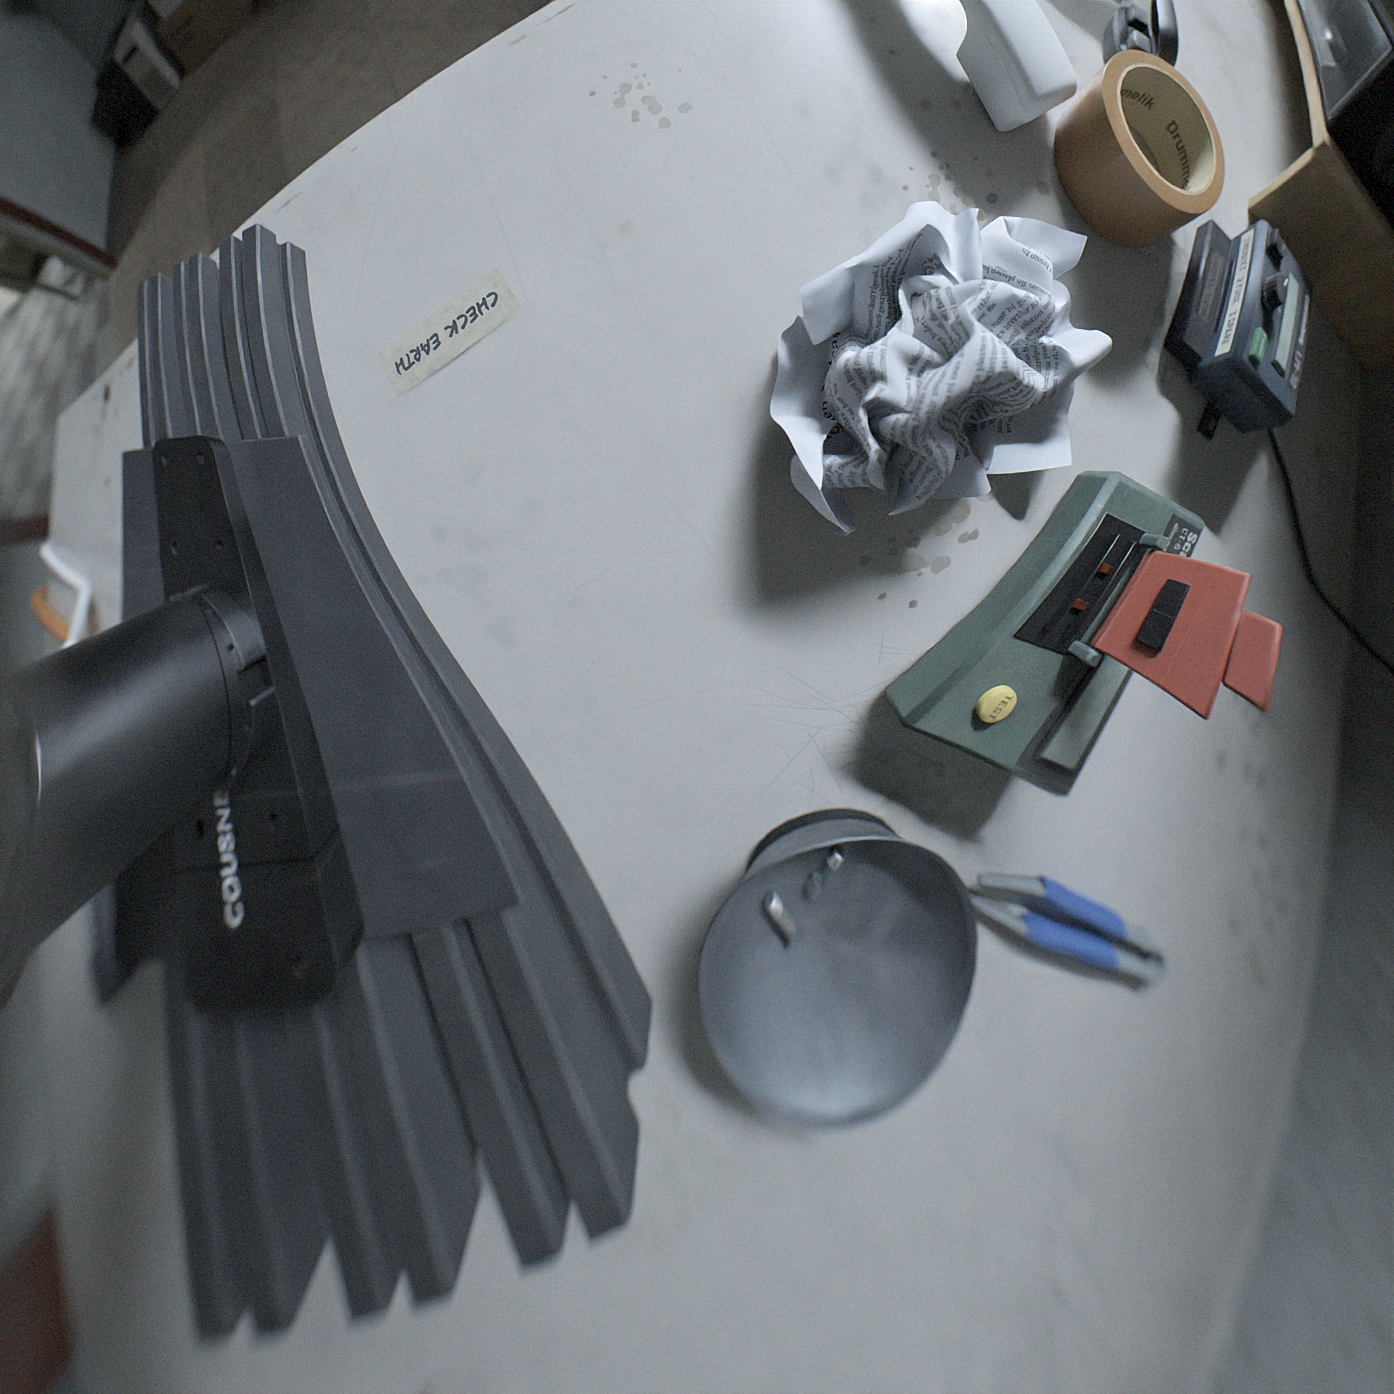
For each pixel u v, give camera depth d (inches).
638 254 7.33
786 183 8.19
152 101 36.78
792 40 10.33
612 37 10.34
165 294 3.82
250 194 34.42
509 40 10.27
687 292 6.95
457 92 9.31
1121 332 5.88
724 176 8.27
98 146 24.77
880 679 2.12
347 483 3.68
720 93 9.42
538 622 2.96
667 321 6.64
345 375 5.31
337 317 5.98
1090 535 2.71
